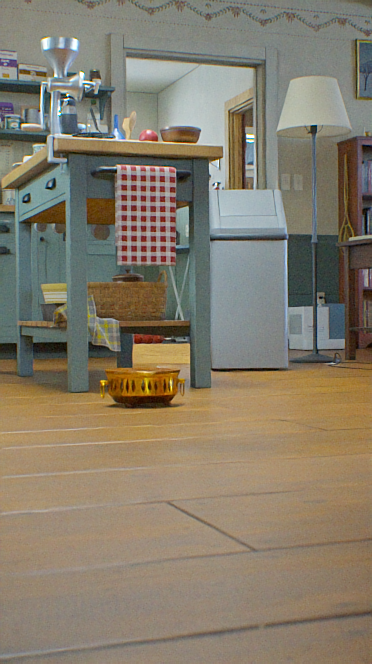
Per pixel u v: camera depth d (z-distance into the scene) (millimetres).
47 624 860
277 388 3491
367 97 7326
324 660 765
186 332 3641
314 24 7187
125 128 4502
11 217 5853
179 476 1632
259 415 2589
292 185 7143
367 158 7334
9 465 1769
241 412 2668
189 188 3528
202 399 3084
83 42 6603
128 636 827
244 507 1367
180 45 6815
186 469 1707
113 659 773
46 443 2068
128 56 6789
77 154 3371
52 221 4279
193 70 9623
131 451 1932
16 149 6457
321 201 7224
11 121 6212
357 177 7002
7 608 907
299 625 854
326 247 7242
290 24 7120
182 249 9115
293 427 2310
